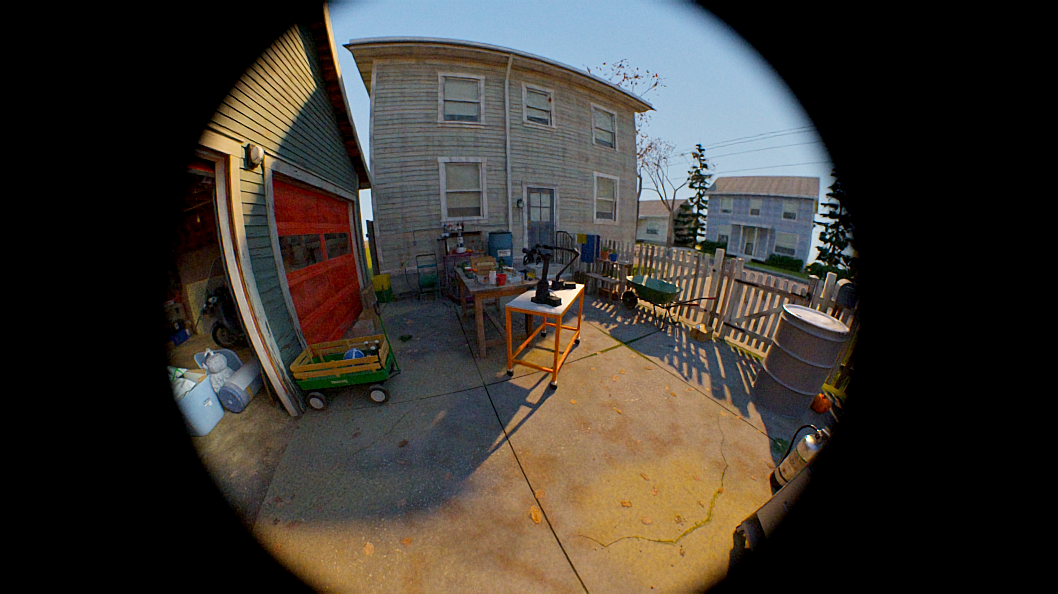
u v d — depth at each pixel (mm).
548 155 5029
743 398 1310
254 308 1007
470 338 2768
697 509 679
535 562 617
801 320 903
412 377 1991
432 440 1319
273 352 1149
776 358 1121
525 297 1955
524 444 1305
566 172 5338
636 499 845
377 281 4068
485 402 1702
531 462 1170
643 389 1700
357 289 3703
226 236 784
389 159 3834
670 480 895
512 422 1496
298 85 1147
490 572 576
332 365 1399
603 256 4065
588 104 4878
